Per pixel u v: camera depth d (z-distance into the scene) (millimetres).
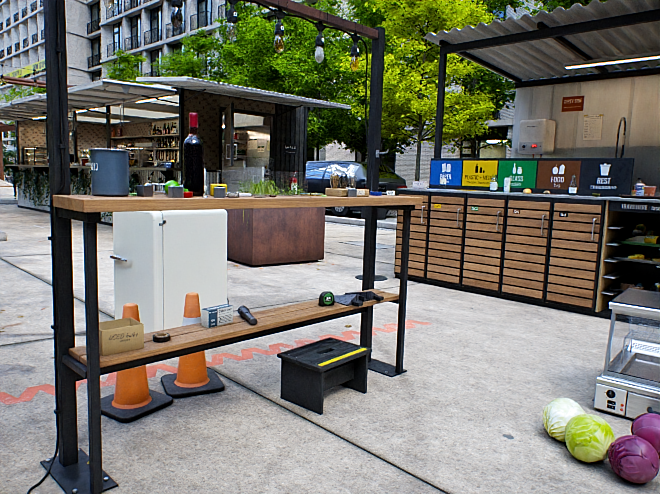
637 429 2063
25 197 13385
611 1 4431
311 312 2379
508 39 5205
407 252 2755
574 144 6616
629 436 1882
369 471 1892
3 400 2368
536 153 6712
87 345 1637
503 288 4729
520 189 5160
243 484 1787
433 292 4961
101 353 1736
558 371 2969
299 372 2392
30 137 13866
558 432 2118
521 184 5149
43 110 11235
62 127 1704
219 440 2077
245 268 5904
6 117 13223
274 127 9303
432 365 2999
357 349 2548
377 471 1894
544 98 6839
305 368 2366
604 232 4144
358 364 2582
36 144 13985
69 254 1773
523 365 3048
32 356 2934
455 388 2677
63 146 1710
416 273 5378
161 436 2094
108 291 4566
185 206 1750
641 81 6061
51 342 3180
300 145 9783
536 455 2042
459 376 2843
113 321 1851
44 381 2595
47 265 5692
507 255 4682
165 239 2946
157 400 2370
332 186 13972
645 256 4345
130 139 14629
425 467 1931
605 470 1950
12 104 10181
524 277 4586
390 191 13906
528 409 2456
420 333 3618
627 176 4497
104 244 7440
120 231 3129
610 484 1860
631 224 4528
